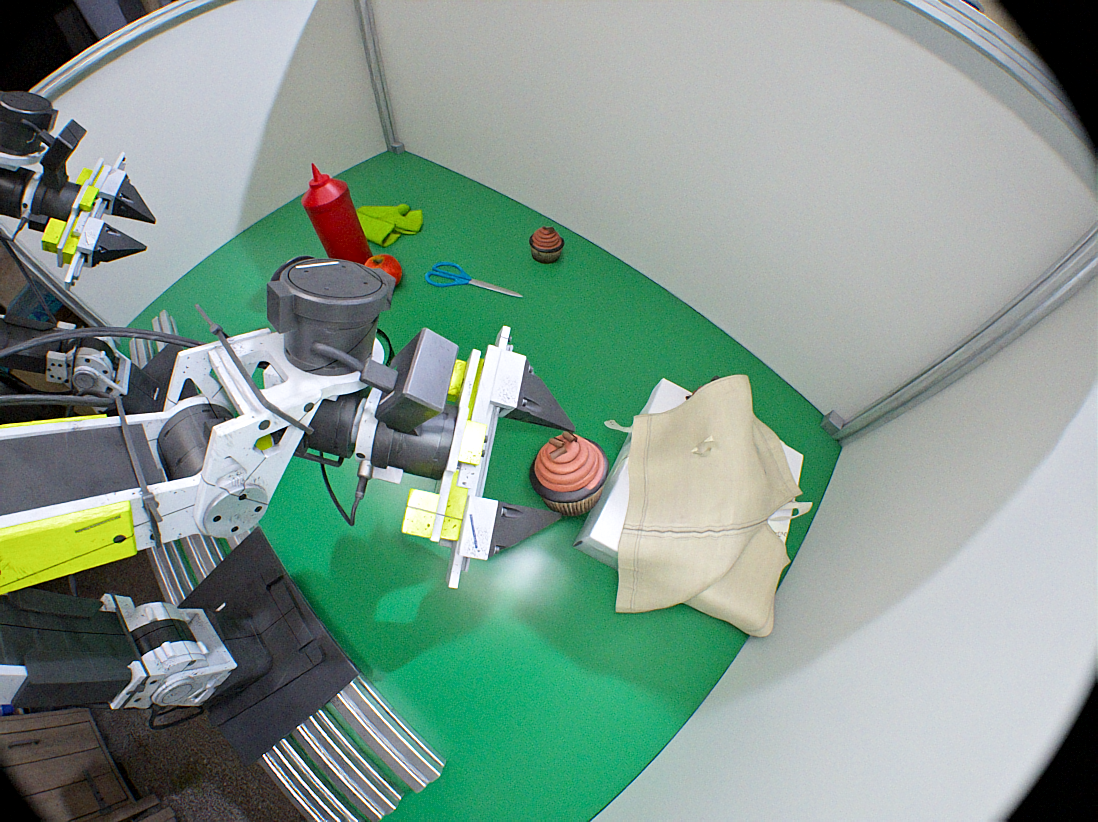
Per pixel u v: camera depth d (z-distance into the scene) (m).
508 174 0.693
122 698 0.125
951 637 0.130
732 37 0.250
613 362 0.551
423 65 0.582
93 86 0.238
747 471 0.277
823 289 0.395
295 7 0.414
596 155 0.519
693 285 0.573
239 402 0.150
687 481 0.302
